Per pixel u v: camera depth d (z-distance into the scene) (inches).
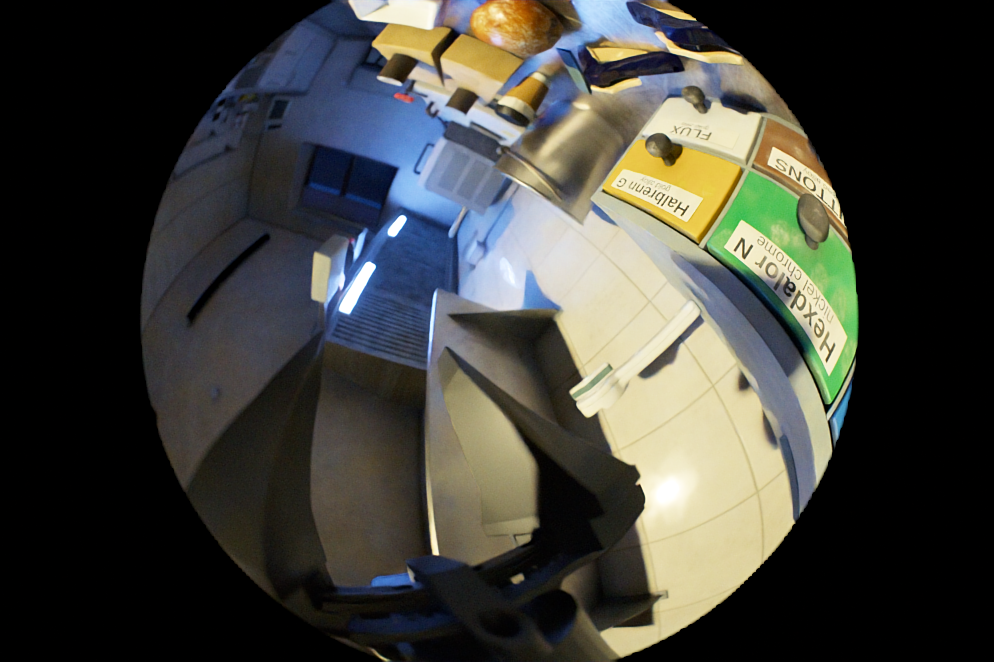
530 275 30.65
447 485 10.25
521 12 1.99
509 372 20.16
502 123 20.03
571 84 7.82
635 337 14.74
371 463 43.08
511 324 23.41
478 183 48.36
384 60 35.32
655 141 3.67
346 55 26.43
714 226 3.10
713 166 2.84
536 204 35.76
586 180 12.75
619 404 14.13
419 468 49.31
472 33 4.92
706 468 6.83
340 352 32.88
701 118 2.74
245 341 37.13
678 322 7.52
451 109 13.13
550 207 31.28
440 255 76.19
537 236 32.17
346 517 28.74
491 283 42.00
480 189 49.48
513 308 32.01
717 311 4.29
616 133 10.77
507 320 22.94
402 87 47.88
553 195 13.04
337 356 33.40
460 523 8.74
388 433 51.88
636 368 8.91
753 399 5.87
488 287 42.68
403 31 3.81
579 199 13.60
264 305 48.48
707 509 5.21
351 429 46.27
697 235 3.45
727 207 2.73
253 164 42.15
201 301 24.42
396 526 33.88
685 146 3.63
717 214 3.04
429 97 18.86
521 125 10.93
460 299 24.31
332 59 24.52
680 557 4.28
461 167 44.92
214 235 35.46
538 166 12.39
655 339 8.30
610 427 14.03
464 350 19.14
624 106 7.07
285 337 48.94
